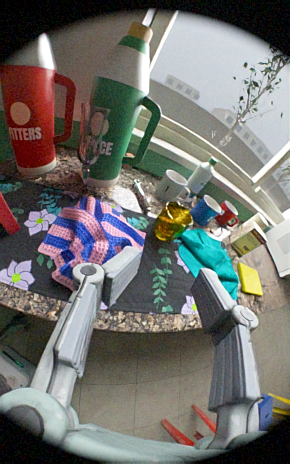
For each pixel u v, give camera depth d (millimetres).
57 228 225
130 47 94
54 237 214
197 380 722
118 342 743
